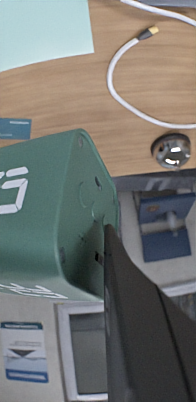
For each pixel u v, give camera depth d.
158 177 1.523
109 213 0.121
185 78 0.344
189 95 0.377
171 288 1.981
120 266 0.067
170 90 0.367
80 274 0.082
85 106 0.388
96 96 0.371
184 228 2.154
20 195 0.078
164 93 0.373
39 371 1.741
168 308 0.050
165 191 2.417
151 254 2.076
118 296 0.055
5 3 0.200
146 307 0.051
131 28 0.262
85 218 0.092
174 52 0.299
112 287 0.059
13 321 1.958
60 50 0.284
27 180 0.081
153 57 0.308
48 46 0.274
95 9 0.233
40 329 1.920
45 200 0.074
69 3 0.219
